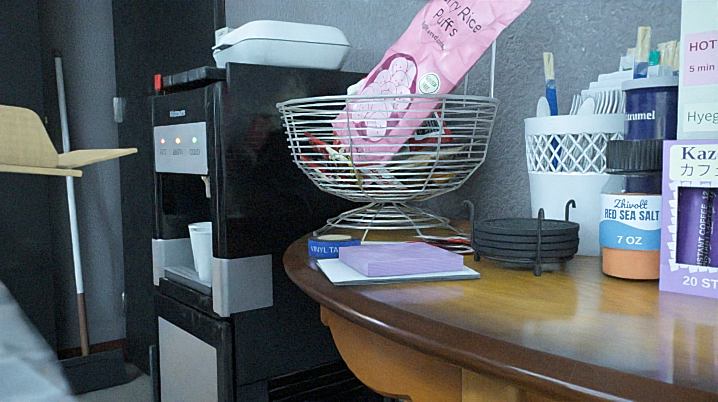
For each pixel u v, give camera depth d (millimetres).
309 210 1077
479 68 1033
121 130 2530
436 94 731
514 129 983
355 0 1283
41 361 2315
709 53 537
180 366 1146
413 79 767
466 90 1058
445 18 750
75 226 2358
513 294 517
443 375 480
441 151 822
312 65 1066
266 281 1033
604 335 403
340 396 1146
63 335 2489
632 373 335
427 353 431
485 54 1021
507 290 531
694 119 550
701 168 499
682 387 317
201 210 1250
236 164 988
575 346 381
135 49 2339
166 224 1208
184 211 1229
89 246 2528
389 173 765
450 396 475
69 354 2503
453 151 826
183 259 1232
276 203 1036
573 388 342
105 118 2537
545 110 796
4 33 2187
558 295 512
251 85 996
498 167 1013
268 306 1038
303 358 1087
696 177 502
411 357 514
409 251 619
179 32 2002
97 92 2513
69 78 2447
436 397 489
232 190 986
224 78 1029
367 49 1262
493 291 528
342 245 698
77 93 2468
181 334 1133
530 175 757
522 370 366
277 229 1040
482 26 723
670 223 518
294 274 654
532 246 590
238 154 989
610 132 667
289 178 1048
